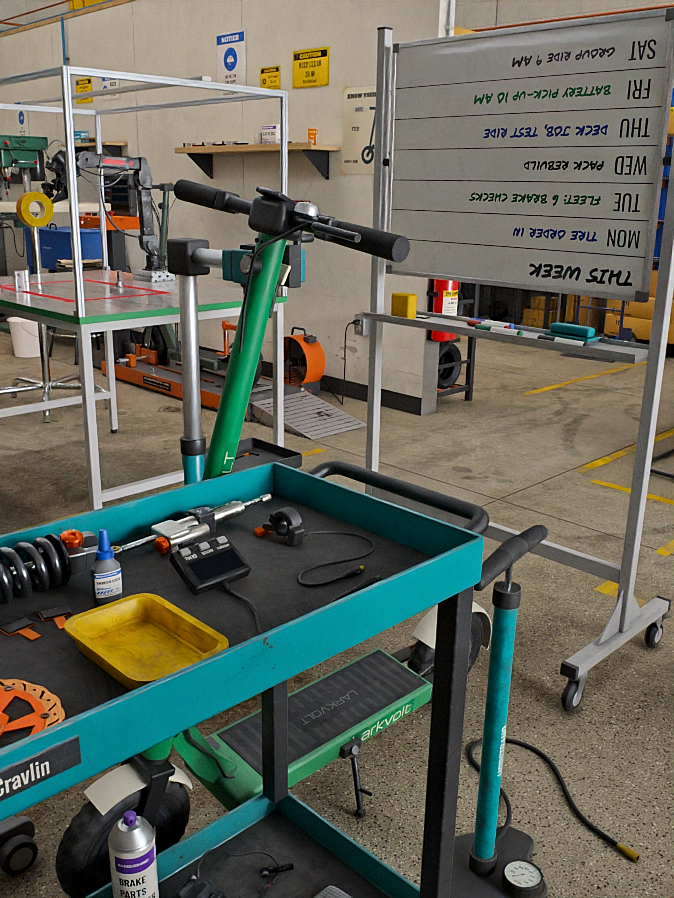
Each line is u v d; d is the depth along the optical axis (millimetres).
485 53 2083
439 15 4065
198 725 1951
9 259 7973
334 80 4627
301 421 4351
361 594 889
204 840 1379
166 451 3959
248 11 5002
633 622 2178
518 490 3528
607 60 1867
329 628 864
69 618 867
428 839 1166
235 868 1358
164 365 5352
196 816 1666
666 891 1497
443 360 5000
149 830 1174
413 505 2561
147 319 2766
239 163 5331
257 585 1010
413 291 4527
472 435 4306
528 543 1361
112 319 2664
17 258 7847
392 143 2345
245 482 1268
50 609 935
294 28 4763
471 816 1679
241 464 2094
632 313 6546
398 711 1788
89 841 1340
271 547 1117
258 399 4539
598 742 1913
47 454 3883
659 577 2747
